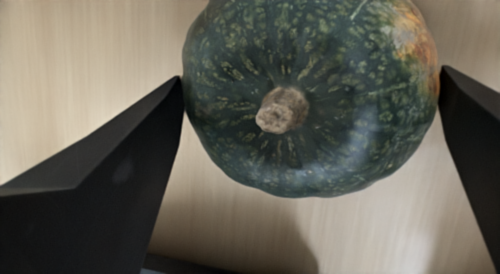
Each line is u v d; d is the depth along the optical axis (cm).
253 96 10.8
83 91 17.2
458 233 15.6
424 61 10.3
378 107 9.9
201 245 18.3
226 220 17.7
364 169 10.7
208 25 11.0
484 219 10.0
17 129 18.5
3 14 16.9
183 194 17.7
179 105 12.7
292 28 9.9
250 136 11.1
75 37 16.5
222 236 18.0
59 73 17.2
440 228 15.7
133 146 10.0
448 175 15.1
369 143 10.3
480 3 13.2
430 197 15.5
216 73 10.9
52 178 8.4
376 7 10.0
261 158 11.2
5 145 19.0
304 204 16.6
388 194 15.8
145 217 10.9
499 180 9.1
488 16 13.2
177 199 17.9
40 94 17.7
